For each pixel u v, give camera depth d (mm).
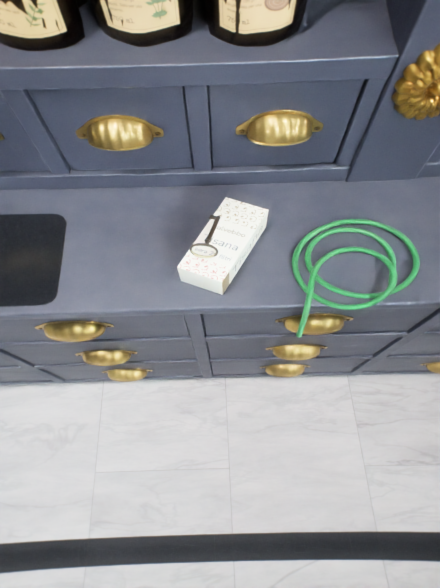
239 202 626
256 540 1148
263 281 624
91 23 522
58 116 570
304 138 590
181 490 1201
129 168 670
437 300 606
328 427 1265
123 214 680
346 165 669
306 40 503
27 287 623
